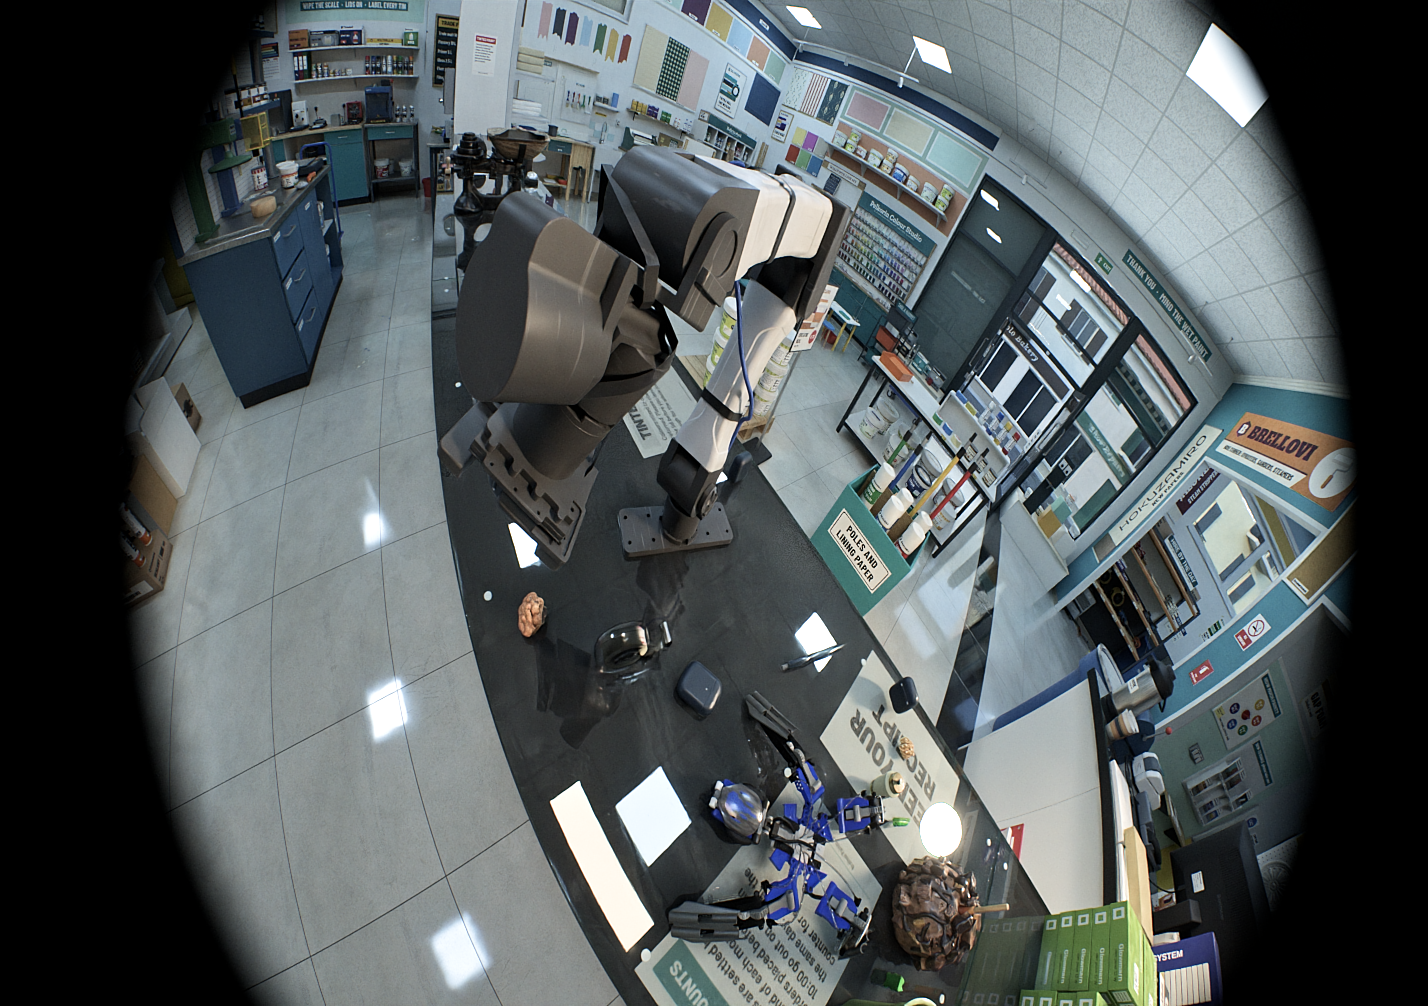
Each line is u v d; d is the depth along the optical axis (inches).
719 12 157.08
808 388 147.18
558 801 11.32
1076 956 9.94
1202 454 82.36
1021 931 13.64
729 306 81.69
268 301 28.08
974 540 144.26
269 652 22.48
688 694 15.26
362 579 36.97
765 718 15.76
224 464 24.75
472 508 16.23
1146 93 37.16
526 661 13.77
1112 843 21.30
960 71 114.35
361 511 41.50
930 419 104.35
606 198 5.81
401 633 37.32
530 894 29.58
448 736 34.59
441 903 23.47
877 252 221.87
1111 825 22.96
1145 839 22.15
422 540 46.03
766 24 178.08
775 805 14.89
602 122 173.72
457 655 40.76
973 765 60.88
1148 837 21.98
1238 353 58.86
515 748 11.61
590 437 7.65
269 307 28.76
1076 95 65.79
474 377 4.22
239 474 26.86
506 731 11.77
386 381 56.79
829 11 136.06
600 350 5.42
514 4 54.22
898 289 218.55
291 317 34.86
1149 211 72.47
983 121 137.63
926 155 173.54
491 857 29.71
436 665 38.30
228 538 22.27
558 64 128.06
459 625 43.09
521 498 7.21
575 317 4.63
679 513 18.89
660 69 168.87
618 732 14.04
